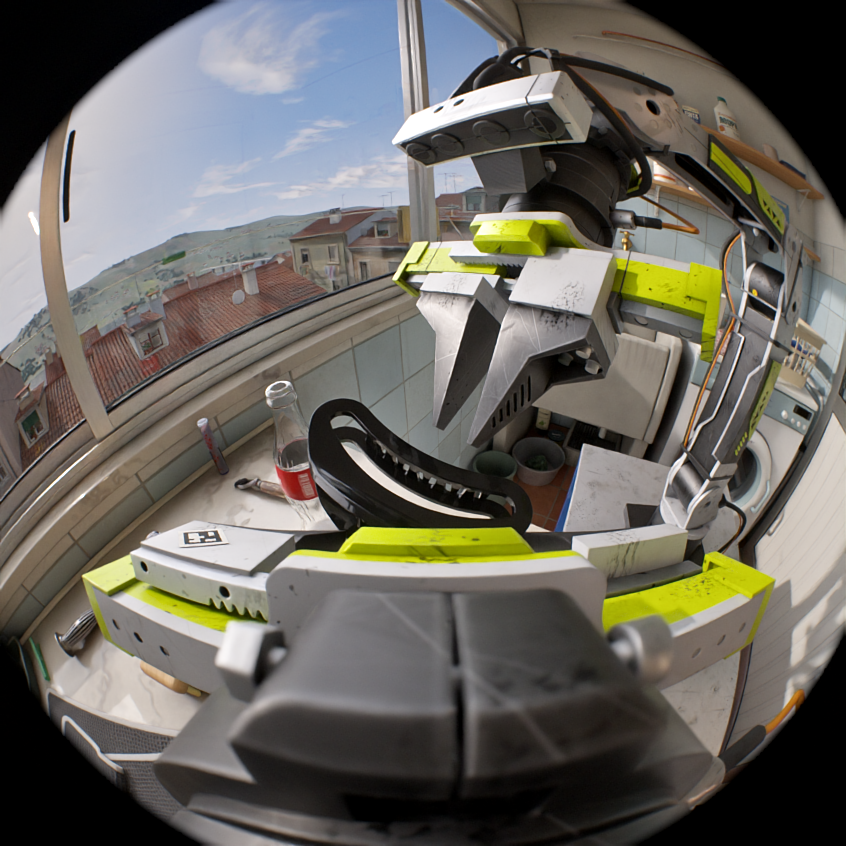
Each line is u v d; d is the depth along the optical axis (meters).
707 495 0.291
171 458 0.387
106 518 0.300
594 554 0.077
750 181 0.097
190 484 0.409
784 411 0.622
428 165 0.135
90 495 0.267
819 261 0.396
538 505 1.442
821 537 0.397
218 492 0.397
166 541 0.069
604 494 0.511
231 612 0.060
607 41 0.483
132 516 0.339
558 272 0.119
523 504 0.135
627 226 0.126
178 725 0.146
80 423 0.300
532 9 0.495
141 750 0.097
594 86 0.089
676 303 0.094
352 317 0.644
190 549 0.068
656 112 0.092
